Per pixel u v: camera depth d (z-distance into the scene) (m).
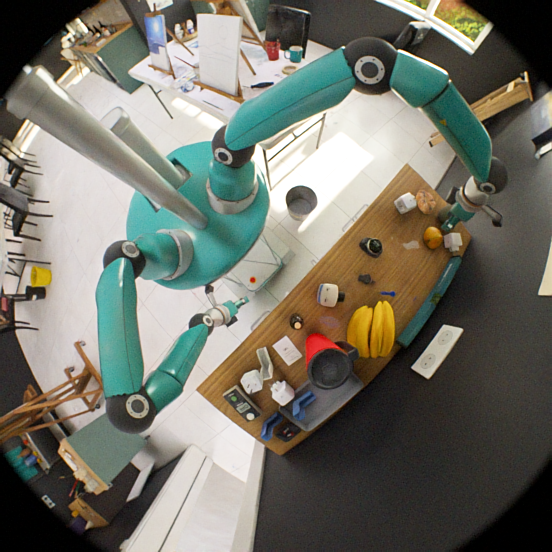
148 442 1.466
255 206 0.567
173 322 1.522
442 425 0.263
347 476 0.330
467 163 0.213
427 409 0.328
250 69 0.780
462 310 0.447
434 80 0.137
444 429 0.252
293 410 0.536
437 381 0.365
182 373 0.350
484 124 1.126
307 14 0.643
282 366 0.596
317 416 0.579
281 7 0.651
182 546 1.315
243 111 0.290
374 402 0.497
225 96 0.762
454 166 1.360
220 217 0.568
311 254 1.513
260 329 0.605
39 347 1.577
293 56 0.782
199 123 1.620
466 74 0.852
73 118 0.109
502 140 0.664
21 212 1.156
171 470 1.170
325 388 0.383
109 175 1.636
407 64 0.138
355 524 0.194
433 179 1.511
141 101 1.693
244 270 1.301
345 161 1.545
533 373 0.154
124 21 0.782
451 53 0.778
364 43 0.137
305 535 0.221
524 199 0.368
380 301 0.551
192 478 1.086
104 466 0.816
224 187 0.468
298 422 0.565
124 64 1.259
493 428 0.164
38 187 1.729
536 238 0.276
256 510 0.366
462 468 0.156
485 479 0.107
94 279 1.575
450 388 0.316
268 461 0.599
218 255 0.566
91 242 1.599
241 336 1.499
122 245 0.370
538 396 0.121
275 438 0.582
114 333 0.274
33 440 0.774
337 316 0.599
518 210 0.386
